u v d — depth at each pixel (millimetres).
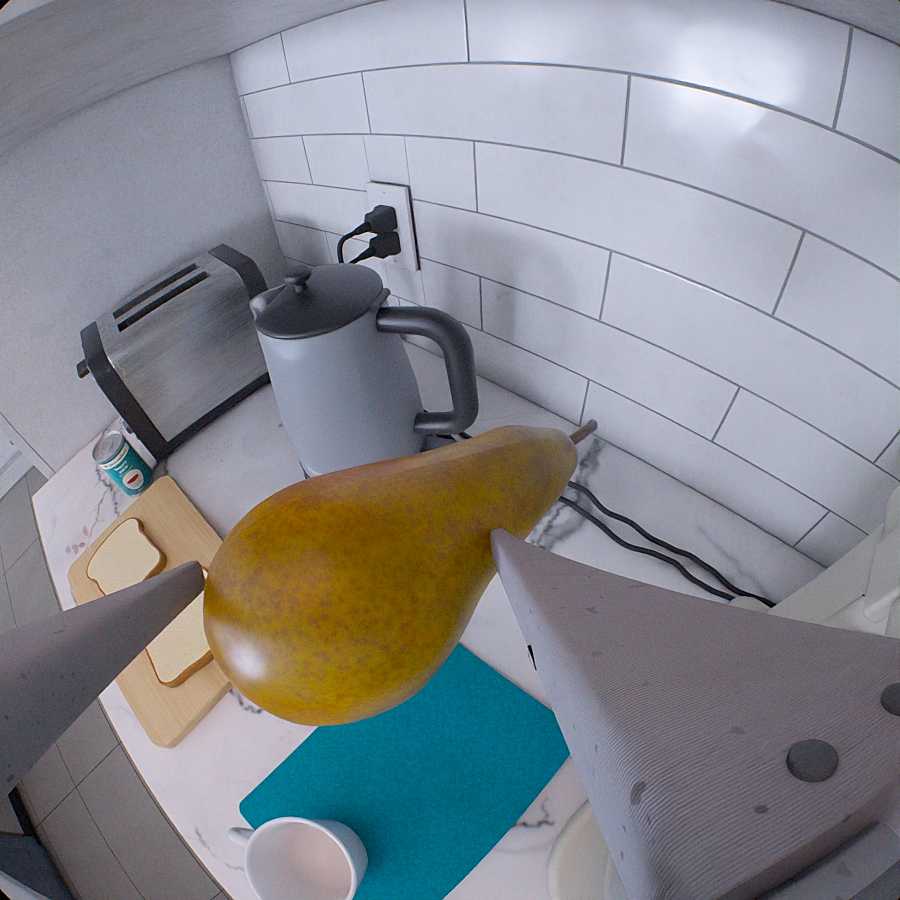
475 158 379
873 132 146
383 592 92
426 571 99
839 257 220
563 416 552
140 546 439
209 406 573
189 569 106
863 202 182
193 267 554
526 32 252
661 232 314
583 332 443
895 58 100
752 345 319
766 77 174
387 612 91
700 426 412
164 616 89
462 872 253
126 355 441
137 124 423
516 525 126
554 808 286
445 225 466
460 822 282
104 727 1039
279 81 444
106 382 434
